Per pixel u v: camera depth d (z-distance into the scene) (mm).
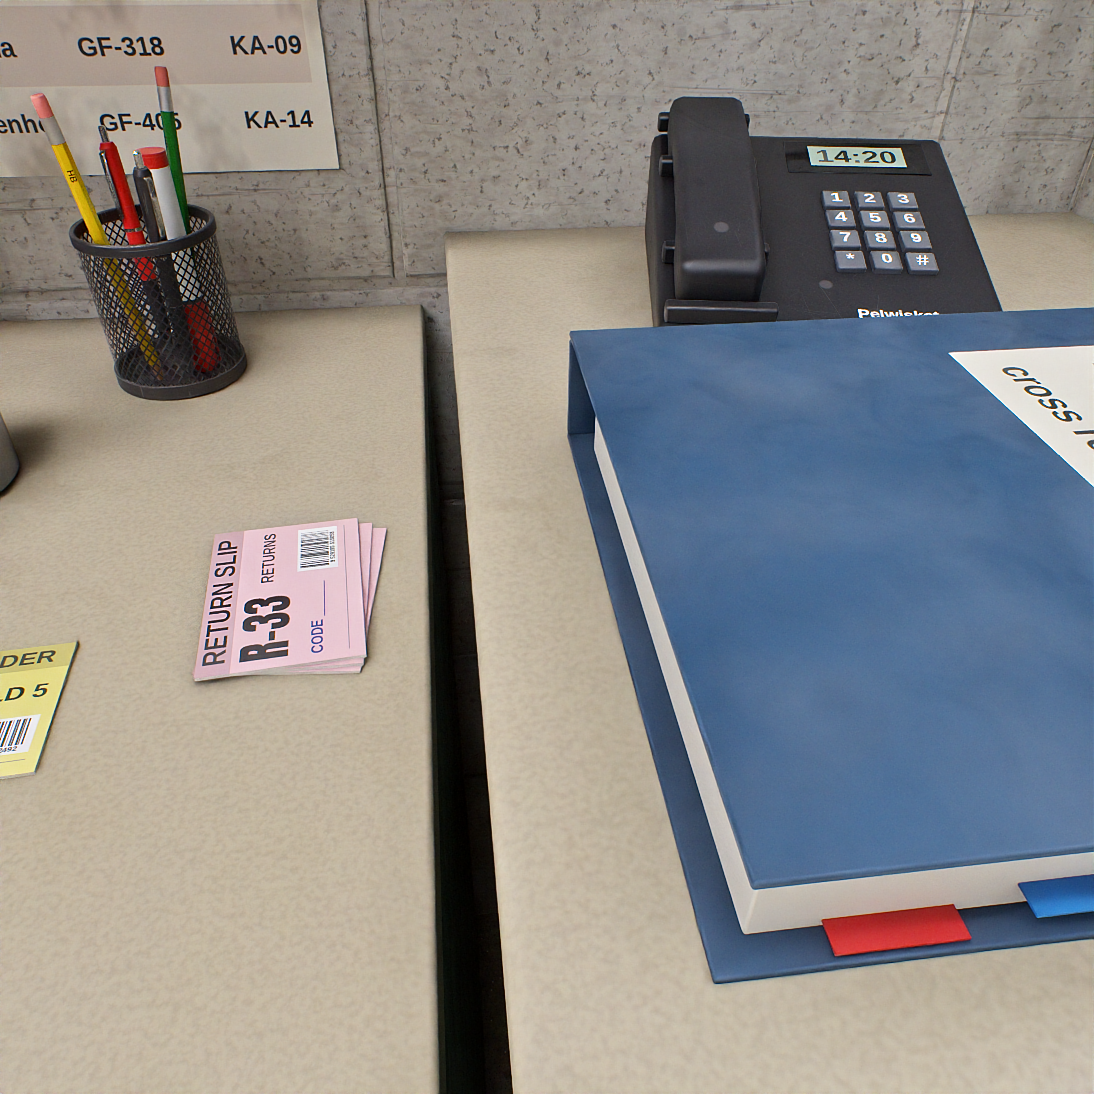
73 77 556
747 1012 207
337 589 402
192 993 263
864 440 309
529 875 234
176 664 370
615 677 292
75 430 521
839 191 532
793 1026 205
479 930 1233
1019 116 647
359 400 553
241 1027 256
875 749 201
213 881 292
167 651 377
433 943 277
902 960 216
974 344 372
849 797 191
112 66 555
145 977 267
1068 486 287
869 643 229
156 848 302
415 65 579
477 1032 805
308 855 300
